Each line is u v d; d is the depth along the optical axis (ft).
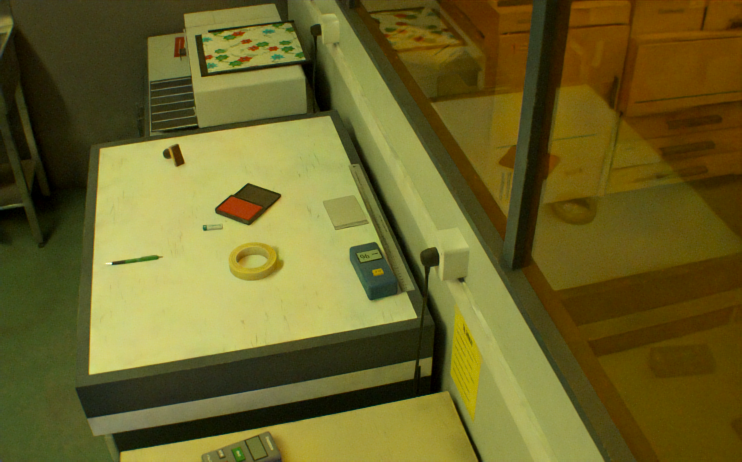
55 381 8.720
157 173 6.856
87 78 10.935
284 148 7.157
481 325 4.546
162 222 6.269
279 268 5.792
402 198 6.132
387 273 5.522
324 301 5.498
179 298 5.534
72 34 10.482
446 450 5.033
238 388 5.209
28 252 10.660
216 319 5.359
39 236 10.618
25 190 10.131
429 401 5.375
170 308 5.450
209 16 9.393
